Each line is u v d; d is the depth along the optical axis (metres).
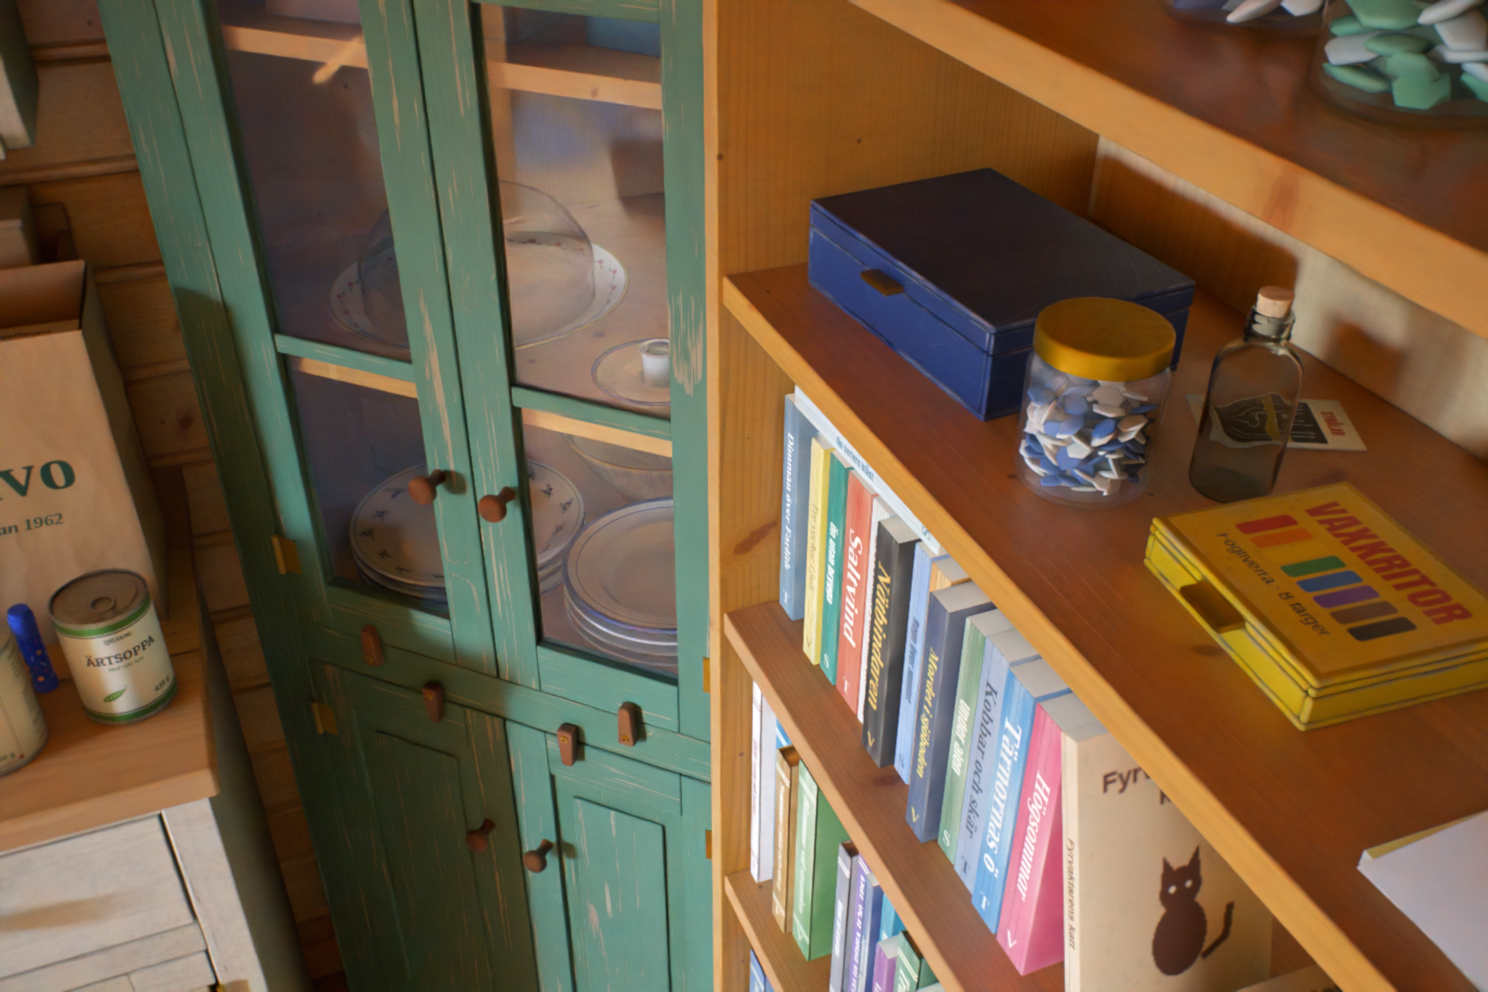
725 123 0.784
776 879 1.086
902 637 0.799
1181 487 0.639
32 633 1.128
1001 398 0.684
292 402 1.191
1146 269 0.716
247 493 1.271
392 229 1.032
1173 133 0.419
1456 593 0.530
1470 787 0.478
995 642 0.686
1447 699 0.516
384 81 0.963
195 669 1.188
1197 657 0.536
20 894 1.095
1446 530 0.611
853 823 0.823
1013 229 0.761
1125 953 0.665
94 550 1.179
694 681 1.163
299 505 1.249
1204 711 0.510
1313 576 0.538
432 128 0.968
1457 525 0.614
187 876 1.152
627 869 1.347
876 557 0.789
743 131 0.791
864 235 0.753
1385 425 0.688
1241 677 0.526
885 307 0.748
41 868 1.090
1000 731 0.690
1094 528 0.610
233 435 1.235
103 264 1.328
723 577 0.971
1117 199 0.888
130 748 1.106
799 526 0.934
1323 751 0.493
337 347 1.127
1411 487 0.640
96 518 1.164
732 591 0.981
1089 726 0.626
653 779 1.254
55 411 1.101
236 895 1.184
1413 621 0.515
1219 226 0.802
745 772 1.091
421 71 0.950
